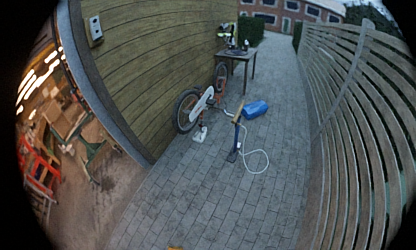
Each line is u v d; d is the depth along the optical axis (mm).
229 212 909
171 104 1223
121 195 945
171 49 941
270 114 1658
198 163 1226
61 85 2122
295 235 696
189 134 1471
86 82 426
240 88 2097
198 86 1287
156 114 1068
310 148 1268
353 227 239
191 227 821
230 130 1493
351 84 604
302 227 714
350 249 156
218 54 1601
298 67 2947
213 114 1682
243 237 756
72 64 287
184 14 850
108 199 883
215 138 1423
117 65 563
